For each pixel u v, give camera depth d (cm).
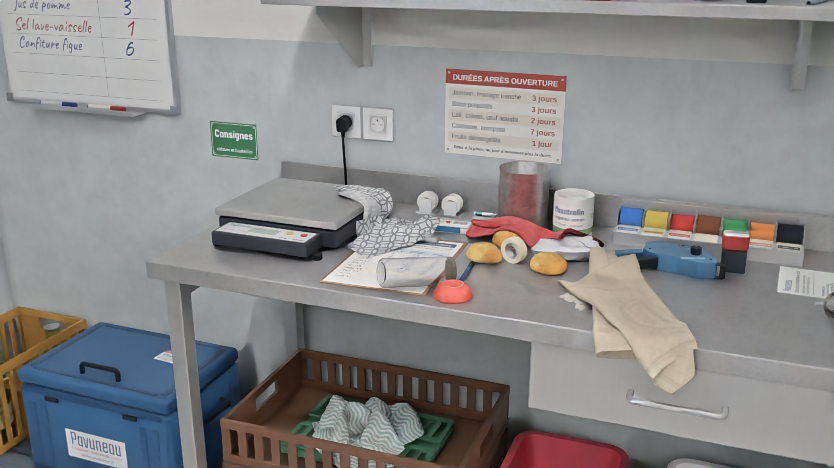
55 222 277.1
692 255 179.4
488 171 216.9
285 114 233.7
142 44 242.5
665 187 201.8
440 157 220.6
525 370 230.1
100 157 262.1
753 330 154.1
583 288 168.2
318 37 223.1
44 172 272.3
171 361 242.4
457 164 219.5
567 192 203.1
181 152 250.3
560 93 204.1
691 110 194.4
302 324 246.9
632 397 152.7
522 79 206.5
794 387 144.6
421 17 211.3
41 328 288.1
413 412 217.9
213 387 240.8
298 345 246.1
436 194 222.2
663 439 221.3
